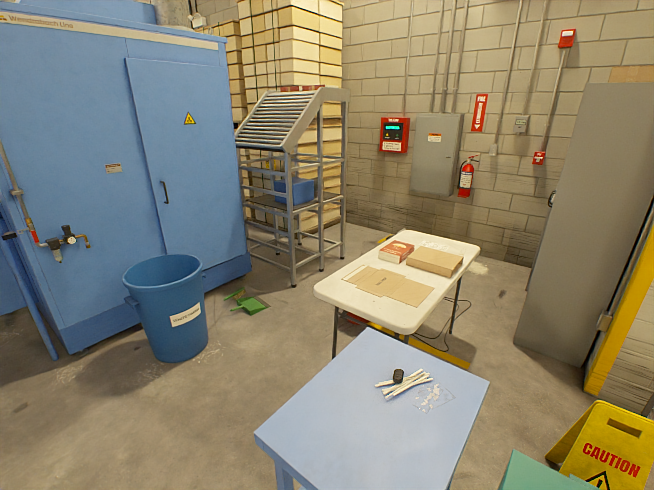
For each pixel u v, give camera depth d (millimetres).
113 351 2332
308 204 3118
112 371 2149
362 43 3947
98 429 1745
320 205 3199
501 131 3314
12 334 2495
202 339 2315
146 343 2418
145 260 2258
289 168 2723
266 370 2170
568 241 1967
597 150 1740
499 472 1532
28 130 1725
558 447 1484
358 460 821
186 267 2383
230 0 5056
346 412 955
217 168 2708
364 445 859
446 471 791
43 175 1828
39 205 1848
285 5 3328
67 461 1574
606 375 1850
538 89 3003
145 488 1467
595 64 2691
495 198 3561
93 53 1865
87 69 1863
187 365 2209
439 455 830
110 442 1676
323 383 1059
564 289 2065
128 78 2044
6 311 2254
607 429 1174
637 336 1698
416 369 1115
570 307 2075
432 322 2658
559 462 1540
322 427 909
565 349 2175
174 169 2419
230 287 3196
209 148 2603
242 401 1934
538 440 1681
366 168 4490
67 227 1913
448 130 3499
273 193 2935
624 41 2532
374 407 971
